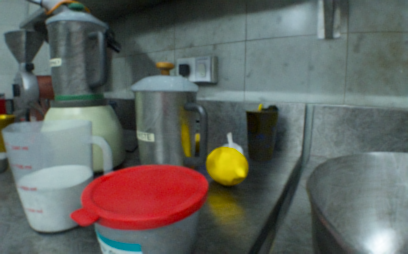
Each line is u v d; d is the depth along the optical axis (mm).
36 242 236
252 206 341
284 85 654
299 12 598
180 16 806
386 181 217
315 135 603
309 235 266
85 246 240
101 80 428
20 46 709
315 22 581
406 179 212
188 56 814
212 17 740
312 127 604
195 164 393
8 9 1396
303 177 456
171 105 379
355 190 216
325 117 582
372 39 516
